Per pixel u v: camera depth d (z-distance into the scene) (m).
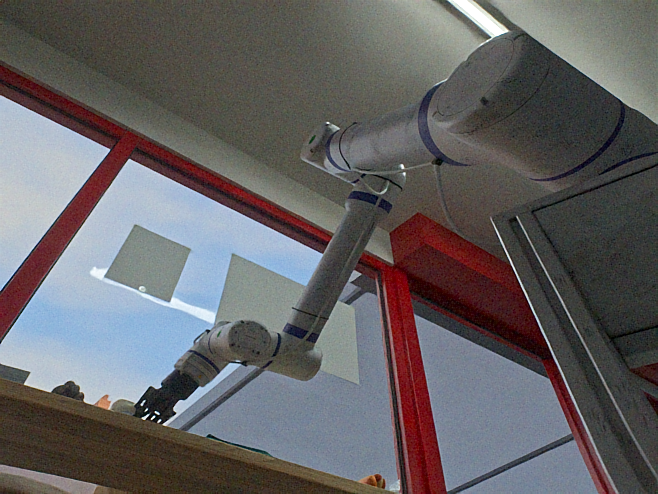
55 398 0.839
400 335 2.206
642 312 0.656
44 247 1.438
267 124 2.340
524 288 0.467
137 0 1.967
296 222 2.338
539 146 0.634
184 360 1.176
